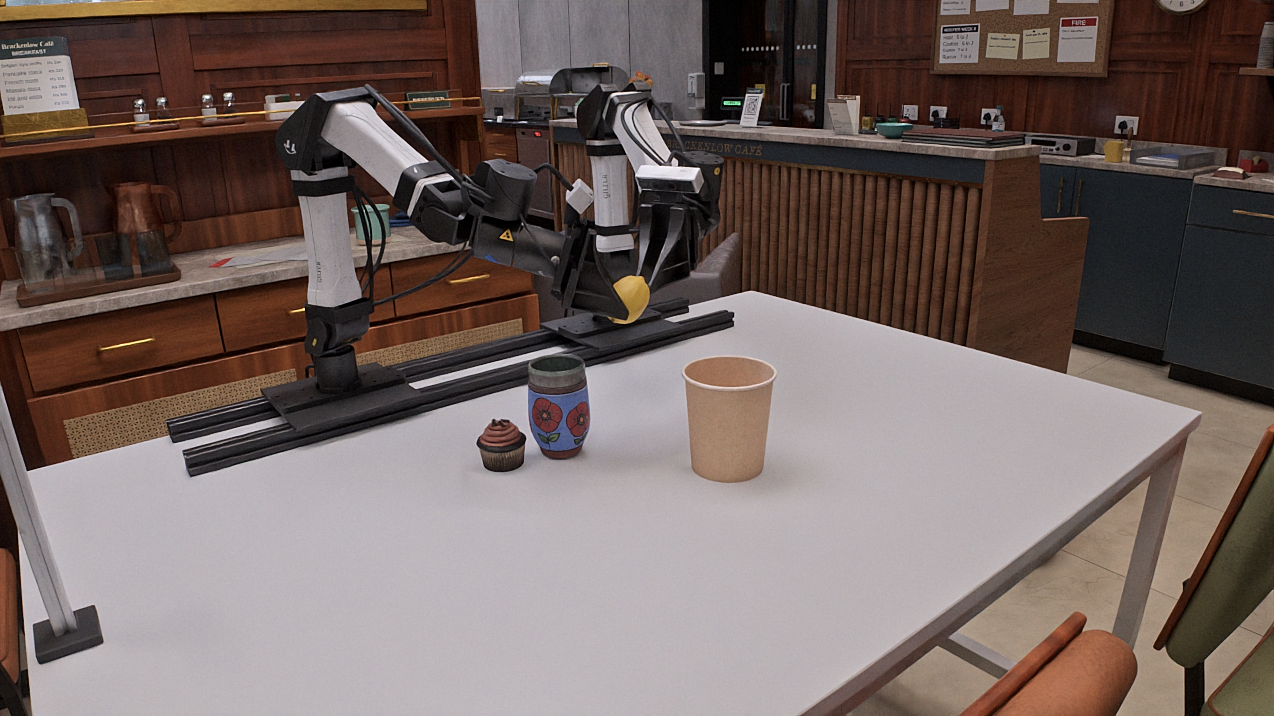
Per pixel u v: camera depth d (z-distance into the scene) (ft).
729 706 2.163
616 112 4.331
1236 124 11.363
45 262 5.887
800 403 4.135
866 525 3.014
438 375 4.643
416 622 2.538
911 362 4.657
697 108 20.457
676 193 3.641
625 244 4.805
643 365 4.728
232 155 7.041
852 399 4.164
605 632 2.477
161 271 6.100
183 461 3.655
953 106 15.151
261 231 7.230
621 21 22.478
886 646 2.367
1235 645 5.991
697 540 2.957
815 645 2.387
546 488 3.360
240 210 7.205
